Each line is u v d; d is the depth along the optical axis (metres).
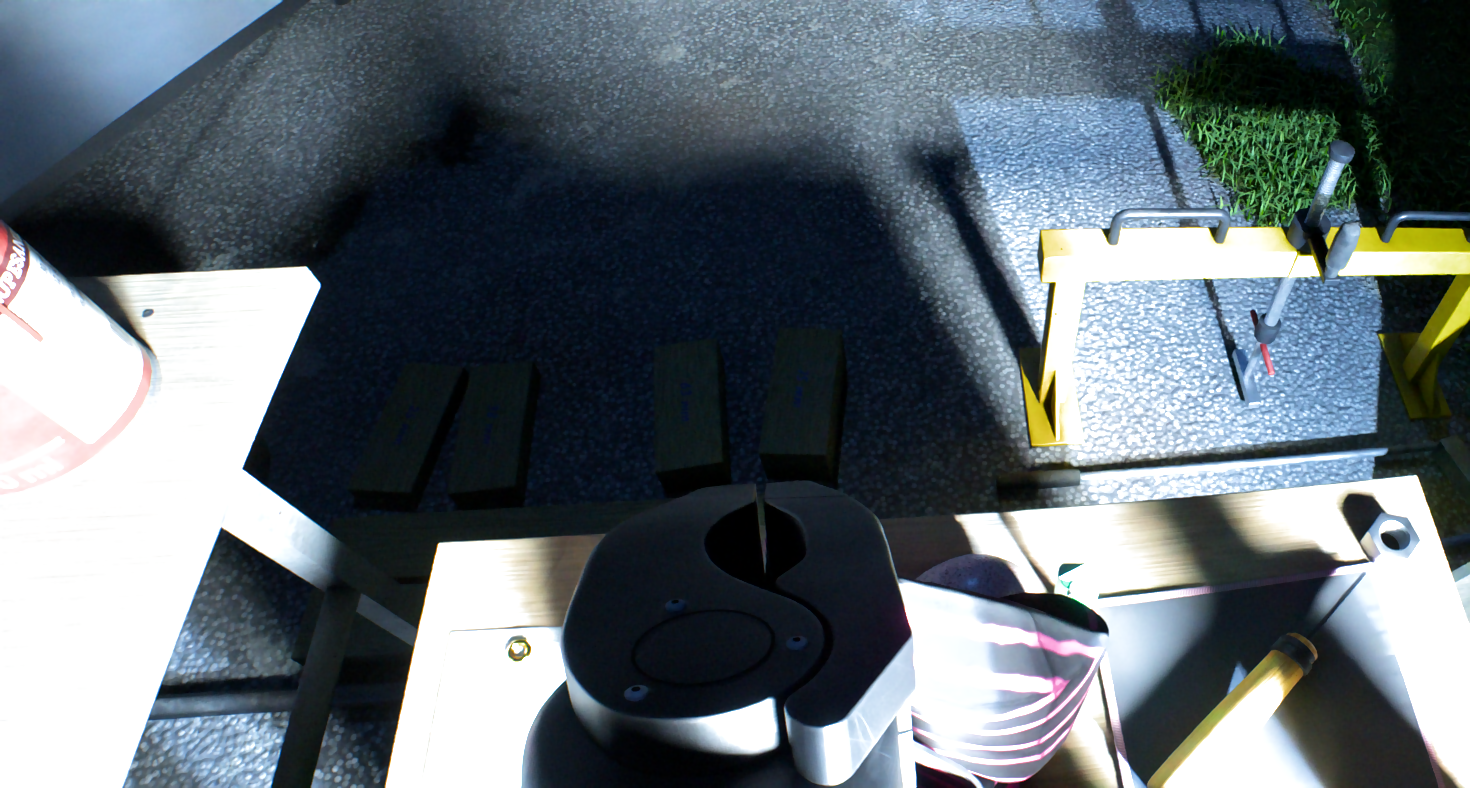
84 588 0.337
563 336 1.345
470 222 1.433
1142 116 1.922
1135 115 1.920
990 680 0.342
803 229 1.571
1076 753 0.478
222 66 1.526
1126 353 1.550
